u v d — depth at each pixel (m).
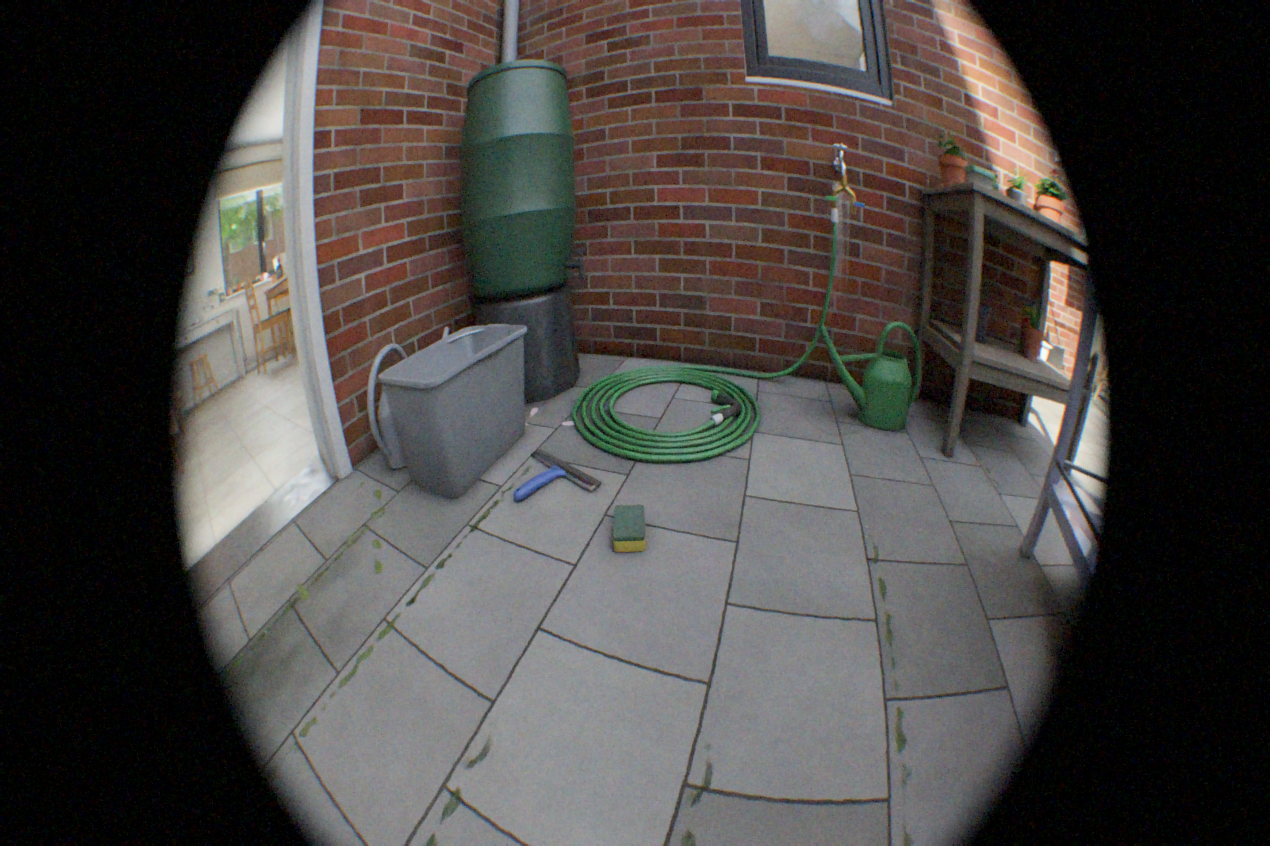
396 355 1.170
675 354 1.686
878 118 1.031
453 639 0.559
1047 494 0.463
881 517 0.772
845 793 0.319
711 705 0.477
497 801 0.344
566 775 0.390
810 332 1.449
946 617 0.497
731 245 1.450
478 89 0.997
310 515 0.784
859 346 1.385
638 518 0.791
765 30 1.097
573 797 0.364
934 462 0.933
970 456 0.933
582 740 0.436
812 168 1.223
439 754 0.381
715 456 1.042
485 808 0.332
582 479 0.950
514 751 0.411
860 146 1.110
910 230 1.139
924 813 0.247
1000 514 0.675
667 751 0.422
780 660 0.525
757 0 1.046
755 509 0.849
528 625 0.604
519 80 0.990
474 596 0.647
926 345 1.256
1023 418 1.064
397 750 0.365
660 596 0.662
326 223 0.773
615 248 1.616
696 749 0.421
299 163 0.608
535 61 0.989
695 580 0.689
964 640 0.440
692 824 0.331
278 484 0.895
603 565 0.730
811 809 0.316
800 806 0.324
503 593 0.661
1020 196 0.734
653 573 0.709
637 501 0.896
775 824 0.312
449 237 1.343
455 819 0.307
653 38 1.220
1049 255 0.781
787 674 0.501
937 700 0.376
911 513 0.763
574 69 1.368
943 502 0.773
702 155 1.359
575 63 1.355
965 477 0.844
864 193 1.173
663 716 0.469
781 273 1.416
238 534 0.638
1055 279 1.549
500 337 1.144
